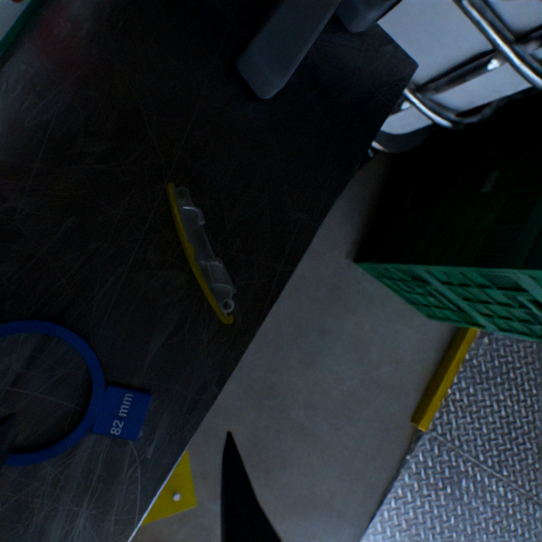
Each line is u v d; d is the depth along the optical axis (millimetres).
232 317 353
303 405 1394
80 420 323
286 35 329
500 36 640
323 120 384
